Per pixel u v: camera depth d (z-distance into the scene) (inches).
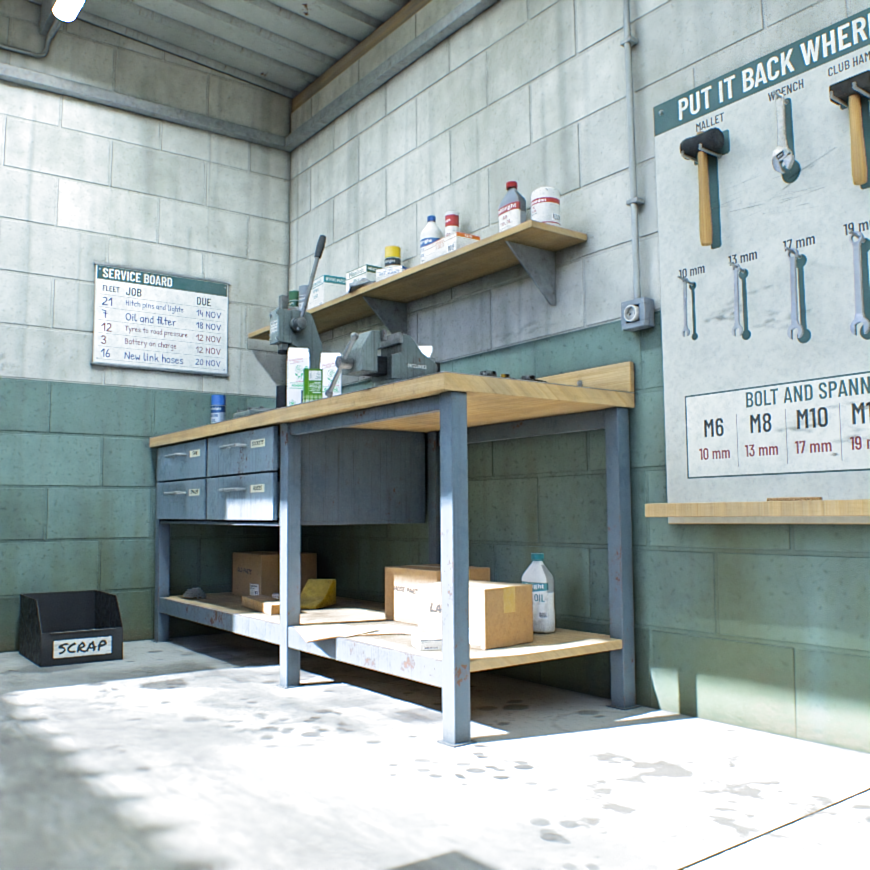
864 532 76.81
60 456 143.31
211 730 86.83
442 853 54.92
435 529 124.09
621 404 97.44
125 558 148.48
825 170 80.31
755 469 85.08
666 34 97.45
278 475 134.74
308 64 162.29
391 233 142.14
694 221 92.29
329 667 122.40
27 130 143.76
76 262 147.18
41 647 122.67
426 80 135.97
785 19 85.36
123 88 154.23
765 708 83.85
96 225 149.67
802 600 81.33
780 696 82.63
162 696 103.12
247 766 74.35
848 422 77.57
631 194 98.93
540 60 114.55
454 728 80.73
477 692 104.58
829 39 80.36
